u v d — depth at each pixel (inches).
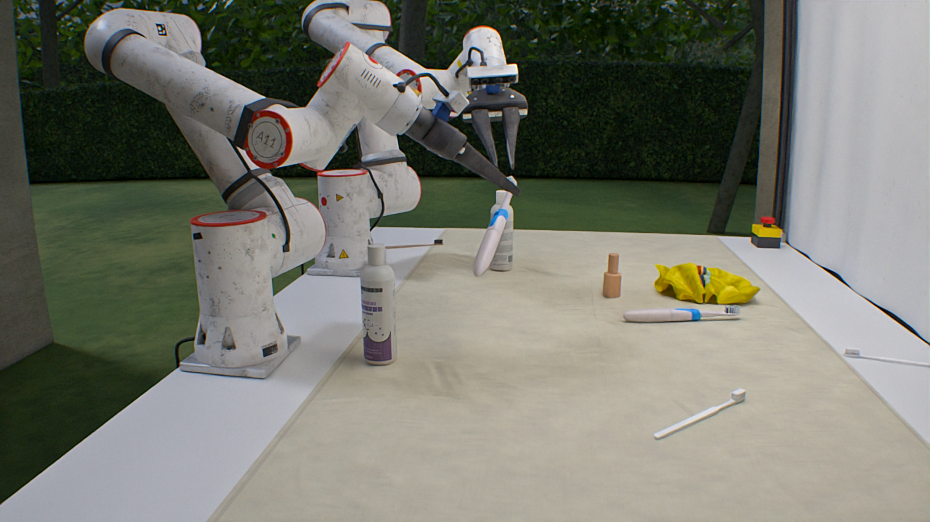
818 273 56.85
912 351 37.97
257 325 37.69
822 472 25.66
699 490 25.26
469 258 63.60
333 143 37.86
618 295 50.80
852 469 25.63
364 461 28.33
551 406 33.25
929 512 22.12
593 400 33.76
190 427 31.10
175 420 31.75
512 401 33.92
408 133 38.76
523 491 25.92
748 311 46.84
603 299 50.47
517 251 66.17
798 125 66.15
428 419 32.14
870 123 48.40
